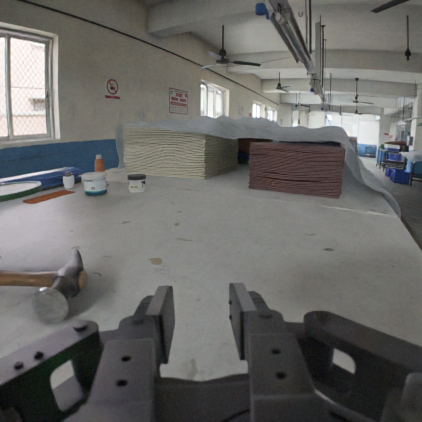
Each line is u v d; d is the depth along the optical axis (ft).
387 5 5.027
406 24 10.483
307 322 0.260
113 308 0.804
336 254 1.209
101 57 9.622
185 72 15.281
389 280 0.954
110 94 10.524
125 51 10.703
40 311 0.680
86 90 9.379
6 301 0.771
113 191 2.535
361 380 0.196
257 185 2.642
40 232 1.425
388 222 1.681
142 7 10.886
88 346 0.237
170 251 1.243
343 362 0.584
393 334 0.659
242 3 9.373
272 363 0.170
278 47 17.385
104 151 10.878
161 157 3.384
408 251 1.212
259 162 2.587
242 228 1.560
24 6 6.219
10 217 1.690
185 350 0.647
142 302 0.372
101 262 1.108
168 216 1.769
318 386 0.242
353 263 1.113
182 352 0.639
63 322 0.712
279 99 37.763
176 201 2.160
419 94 21.485
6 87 6.905
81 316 0.750
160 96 13.616
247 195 2.399
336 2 7.871
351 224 1.639
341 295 0.879
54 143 8.606
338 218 1.763
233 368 0.589
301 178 2.438
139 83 11.986
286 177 2.488
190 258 1.177
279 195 2.423
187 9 10.440
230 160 3.912
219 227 1.573
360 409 0.194
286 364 0.167
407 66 14.509
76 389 0.231
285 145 2.416
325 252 1.234
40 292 0.669
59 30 7.614
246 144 5.727
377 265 1.084
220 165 3.565
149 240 1.366
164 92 13.855
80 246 1.261
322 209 1.982
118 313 0.782
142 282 0.969
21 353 0.192
